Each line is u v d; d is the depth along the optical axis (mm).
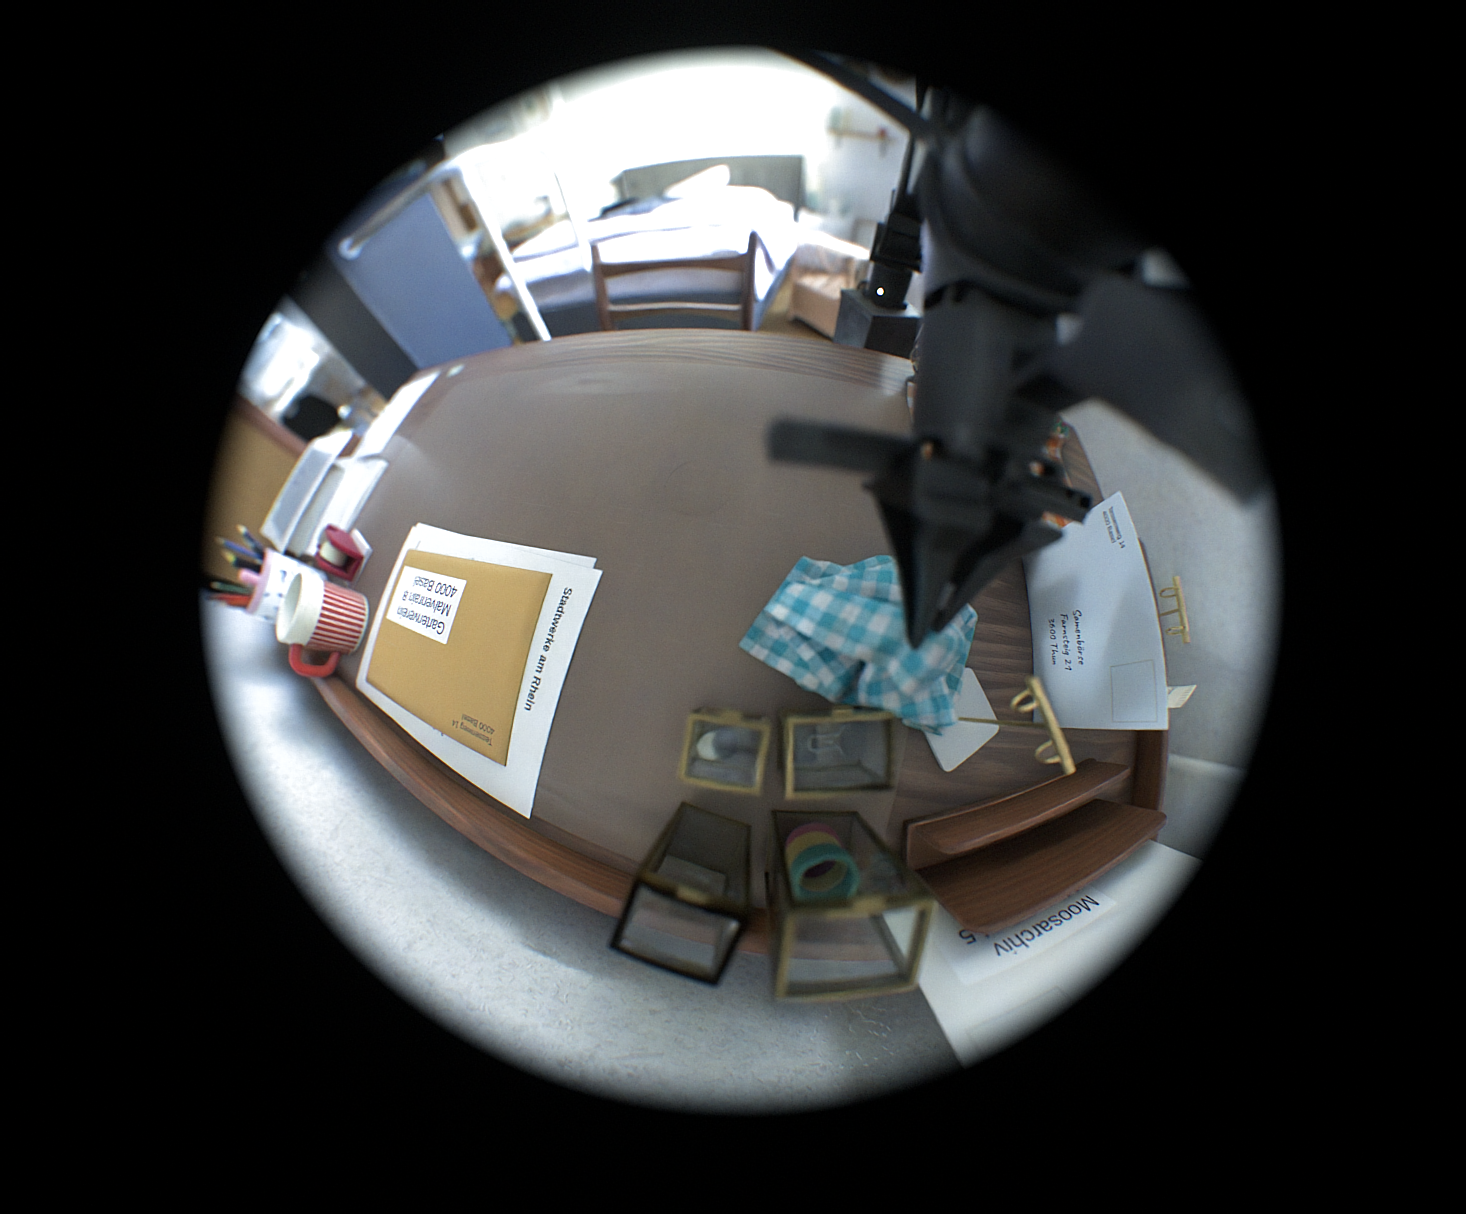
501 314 2179
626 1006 90
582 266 1076
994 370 69
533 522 255
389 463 320
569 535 248
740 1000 112
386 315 491
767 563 233
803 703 198
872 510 247
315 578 166
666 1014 91
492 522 258
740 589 227
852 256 983
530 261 1097
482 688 194
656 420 292
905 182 151
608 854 163
